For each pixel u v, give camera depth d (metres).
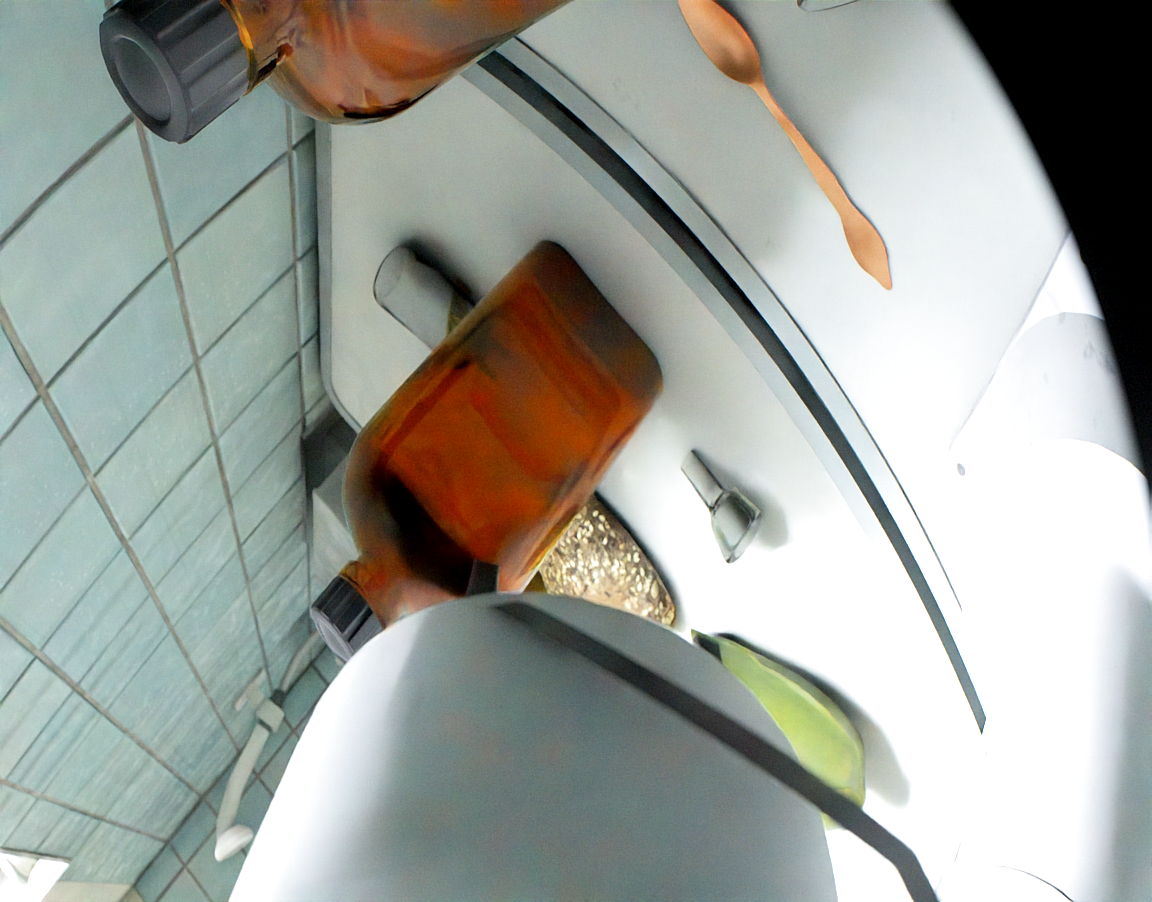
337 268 0.514
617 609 0.075
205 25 0.107
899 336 0.162
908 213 0.125
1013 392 0.100
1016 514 0.102
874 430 0.202
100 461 0.510
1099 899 0.055
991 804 0.093
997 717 0.102
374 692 0.076
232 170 0.392
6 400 0.389
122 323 0.423
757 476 0.292
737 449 0.294
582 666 0.066
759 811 0.055
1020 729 0.089
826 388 0.215
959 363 0.138
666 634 0.071
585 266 0.309
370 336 0.549
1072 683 0.073
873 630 0.264
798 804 0.059
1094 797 0.061
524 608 0.073
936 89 0.081
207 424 0.596
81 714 0.783
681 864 0.050
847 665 0.296
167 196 0.370
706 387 0.289
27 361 0.386
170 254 0.415
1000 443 0.105
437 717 0.067
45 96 0.258
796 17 0.115
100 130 0.298
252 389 0.612
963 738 0.225
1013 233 0.082
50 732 0.746
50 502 0.494
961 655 0.205
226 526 0.770
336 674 1.585
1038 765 0.079
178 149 0.347
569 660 0.066
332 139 0.399
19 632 0.575
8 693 0.625
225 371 0.558
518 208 0.320
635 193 0.249
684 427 0.322
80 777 0.903
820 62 0.120
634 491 0.397
